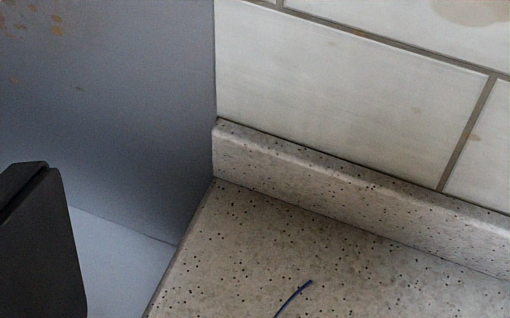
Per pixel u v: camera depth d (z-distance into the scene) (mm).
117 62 403
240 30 343
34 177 111
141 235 589
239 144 403
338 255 418
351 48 323
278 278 409
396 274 412
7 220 96
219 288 404
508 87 305
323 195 412
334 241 423
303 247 420
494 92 311
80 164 529
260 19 331
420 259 418
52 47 417
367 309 399
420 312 399
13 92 480
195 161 459
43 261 107
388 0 293
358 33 314
